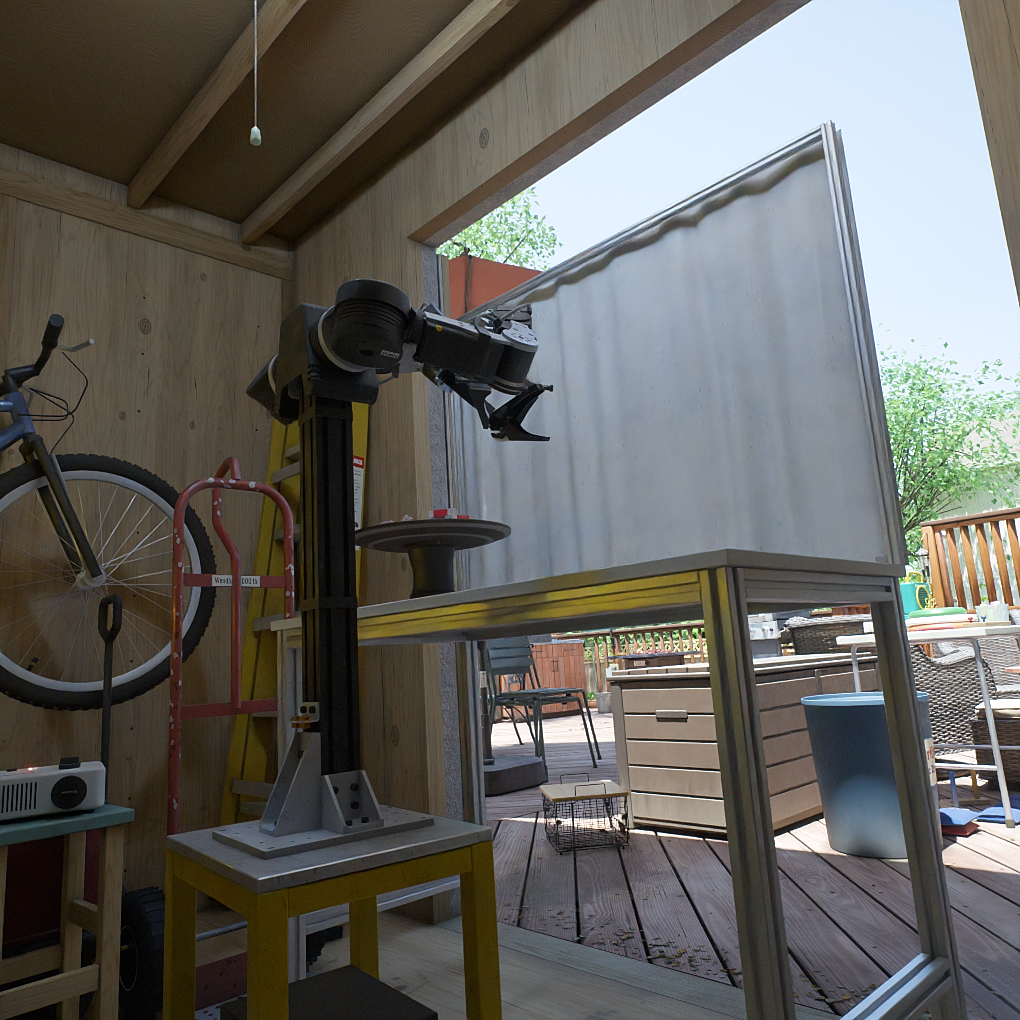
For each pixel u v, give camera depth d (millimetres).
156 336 2690
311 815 1073
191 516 2290
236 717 2537
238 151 2576
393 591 2443
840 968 1709
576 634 11195
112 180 2682
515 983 1740
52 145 2491
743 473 1557
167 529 2597
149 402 2633
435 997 1693
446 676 2352
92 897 1662
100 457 2155
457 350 1151
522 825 3404
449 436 2544
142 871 2362
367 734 2475
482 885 1039
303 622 1173
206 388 2779
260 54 2082
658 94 1983
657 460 1717
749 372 1587
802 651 4356
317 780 1087
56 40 2089
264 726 2595
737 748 915
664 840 2969
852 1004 1535
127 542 2504
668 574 1005
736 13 1745
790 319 1538
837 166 1448
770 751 2981
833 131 1466
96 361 2541
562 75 2099
